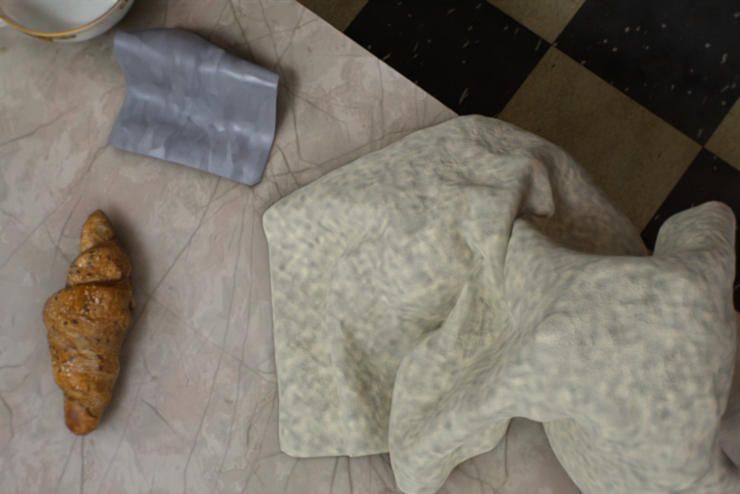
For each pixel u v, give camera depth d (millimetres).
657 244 602
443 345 599
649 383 488
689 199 1438
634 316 493
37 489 652
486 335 603
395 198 617
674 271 501
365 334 640
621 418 488
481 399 528
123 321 646
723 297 516
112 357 641
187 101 697
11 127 711
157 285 678
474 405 531
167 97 701
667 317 493
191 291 676
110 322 637
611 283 501
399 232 604
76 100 712
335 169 689
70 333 628
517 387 512
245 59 711
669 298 495
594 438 520
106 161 700
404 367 615
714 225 559
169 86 689
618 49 1496
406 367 613
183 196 691
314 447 639
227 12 720
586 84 1487
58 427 660
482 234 597
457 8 1527
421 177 631
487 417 532
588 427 520
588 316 495
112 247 655
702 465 502
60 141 706
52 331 634
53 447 658
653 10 1507
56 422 661
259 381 659
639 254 653
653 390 487
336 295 631
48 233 691
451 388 601
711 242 536
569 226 651
